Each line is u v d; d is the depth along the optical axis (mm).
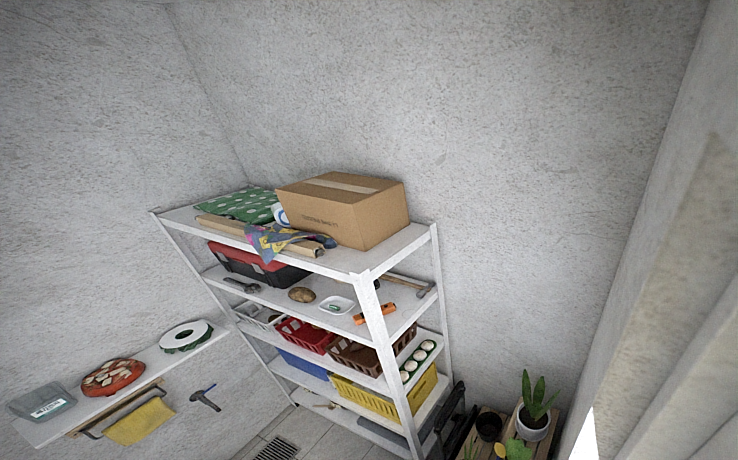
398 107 908
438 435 1370
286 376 1674
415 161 993
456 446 1520
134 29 1002
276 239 916
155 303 1239
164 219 1120
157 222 1149
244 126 1228
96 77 959
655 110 665
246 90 1113
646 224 504
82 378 1108
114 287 1120
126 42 994
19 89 848
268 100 1098
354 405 1532
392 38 802
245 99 1141
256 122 1187
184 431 1465
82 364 1099
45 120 898
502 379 1523
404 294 1218
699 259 310
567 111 735
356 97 946
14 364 964
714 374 333
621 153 739
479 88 786
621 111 691
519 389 1512
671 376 399
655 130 686
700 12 557
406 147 976
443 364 1676
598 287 985
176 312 1311
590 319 1074
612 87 673
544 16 650
